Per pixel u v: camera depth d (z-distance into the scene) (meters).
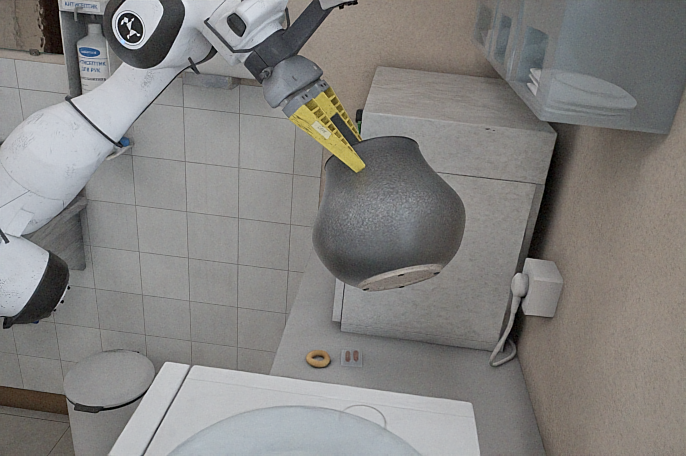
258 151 1.526
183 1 0.628
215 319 1.769
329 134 0.651
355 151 0.700
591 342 0.762
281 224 1.610
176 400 0.566
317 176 1.539
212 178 1.571
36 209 0.756
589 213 0.826
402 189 0.649
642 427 0.601
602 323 0.734
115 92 0.786
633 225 0.680
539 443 0.901
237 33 0.611
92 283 1.757
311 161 1.523
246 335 1.783
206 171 1.564
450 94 1.141
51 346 1.878
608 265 0.738
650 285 0.621
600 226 0.780
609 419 0.680
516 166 0.953
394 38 1.375
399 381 1.006
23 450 1.844
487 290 1.056
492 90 1.224
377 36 1.377
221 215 1.616
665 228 0.604
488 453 0.872
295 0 1.361
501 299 1.061
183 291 1.737
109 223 1.662
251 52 0.645
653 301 0.610
